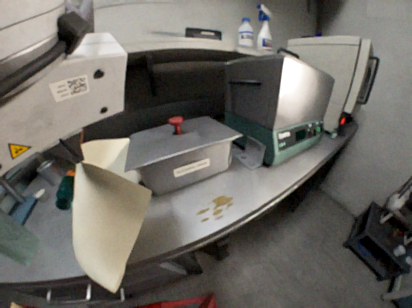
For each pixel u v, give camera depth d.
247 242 0.849
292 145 0.285
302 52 0.433
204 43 0.293
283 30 0.583
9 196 0.151
